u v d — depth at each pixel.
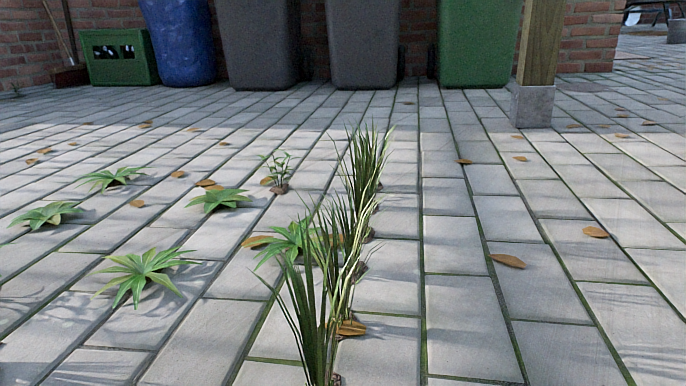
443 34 2.201
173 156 1.356
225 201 0.978
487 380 0.508
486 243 0.800
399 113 1.827
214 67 2.749
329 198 1.014
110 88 2.755
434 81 2.586
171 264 0.727
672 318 0.594
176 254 0.757
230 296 0.673
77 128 1.754
